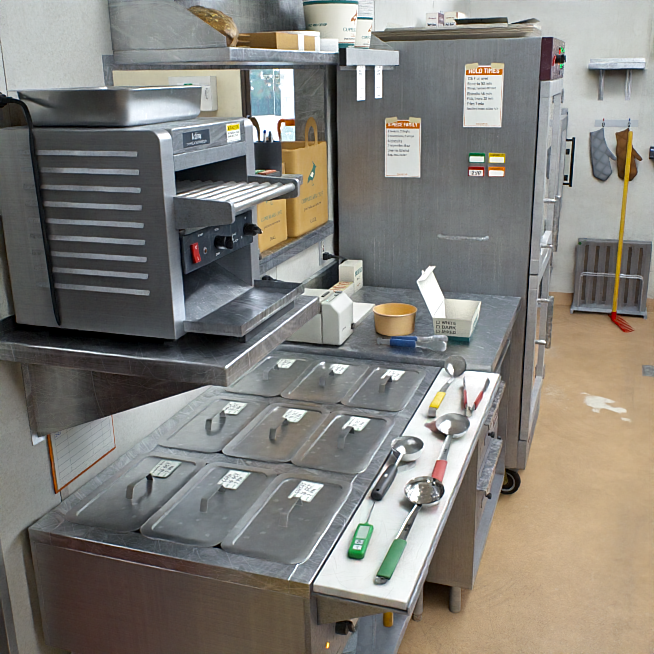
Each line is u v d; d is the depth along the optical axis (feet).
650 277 19.278
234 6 7.560
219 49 5.558
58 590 5.314
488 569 9.569
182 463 6.075
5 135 4.640
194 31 5.580
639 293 19.053
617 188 18.940
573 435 13.011
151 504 5.503
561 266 19.896
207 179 5.497
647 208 18.851
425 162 10.061
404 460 5.966
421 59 9.714
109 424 6.169
